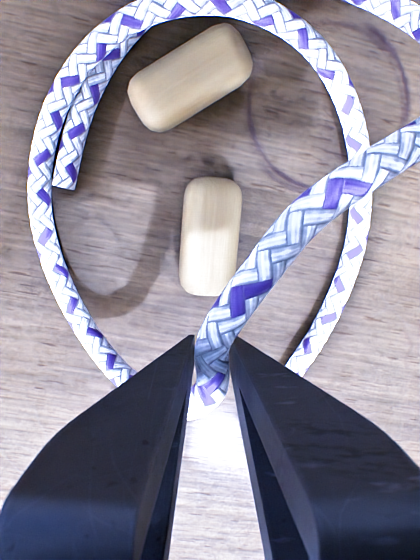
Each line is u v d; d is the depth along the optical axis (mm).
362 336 227
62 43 185
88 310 210
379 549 62
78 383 217
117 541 61
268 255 110
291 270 216
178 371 109
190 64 170
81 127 184
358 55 198
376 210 213
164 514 99
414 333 229
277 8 162
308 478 69
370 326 226
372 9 175
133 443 79
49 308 208
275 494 102
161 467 83
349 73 199
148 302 212
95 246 204
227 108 197
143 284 210
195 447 231
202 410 138
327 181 108
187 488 235
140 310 212
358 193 109
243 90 196
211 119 197
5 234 199
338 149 206
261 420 95
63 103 177
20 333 209
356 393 233
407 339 230
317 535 62
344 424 84
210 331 119
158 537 96
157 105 172
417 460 246
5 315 206
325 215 108
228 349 125
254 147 202
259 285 112
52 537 62
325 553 62
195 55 170
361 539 62
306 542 68
